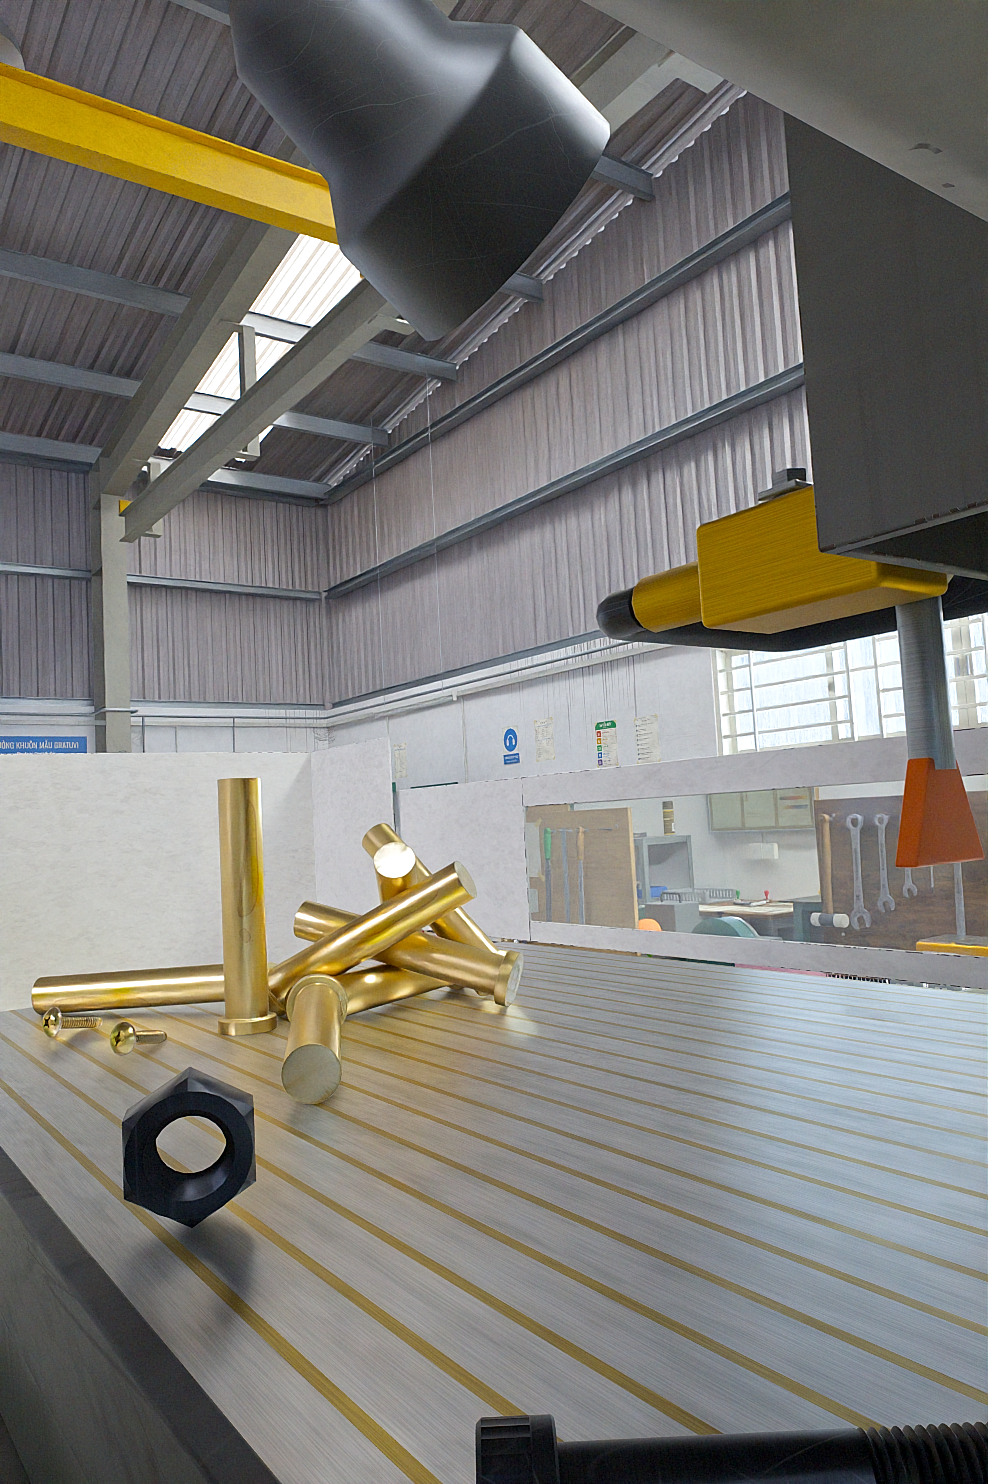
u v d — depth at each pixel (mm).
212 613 9680
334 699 10270
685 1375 167
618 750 6651
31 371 7575
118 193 6164
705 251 6124
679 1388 163
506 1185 258
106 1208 257
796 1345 174
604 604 401
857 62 82
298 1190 263
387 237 315
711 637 437
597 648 6735
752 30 78
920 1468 125
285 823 1268
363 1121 321
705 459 6228
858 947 658
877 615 426
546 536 7490
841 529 236
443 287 322
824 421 240
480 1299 197
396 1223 237
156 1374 170
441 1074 375
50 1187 275
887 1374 164
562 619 7338
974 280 210
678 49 83
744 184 5983
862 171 232
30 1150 309
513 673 7582
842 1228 221
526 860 944
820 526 241
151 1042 453
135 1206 257
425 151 296
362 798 1185
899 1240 214
